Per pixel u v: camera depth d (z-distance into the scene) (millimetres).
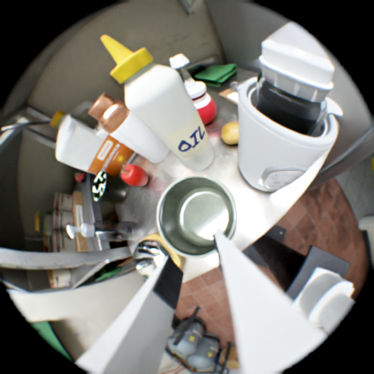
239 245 180
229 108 248
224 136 205
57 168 309
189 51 237
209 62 295
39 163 222
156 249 190
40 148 195
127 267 668
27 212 248
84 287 510
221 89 275
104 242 243
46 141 190
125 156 322
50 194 344
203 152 189
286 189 163
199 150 178
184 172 259
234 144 224
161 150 269
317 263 119
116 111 143
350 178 381
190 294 946
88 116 274
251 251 828
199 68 313
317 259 123
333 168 204
